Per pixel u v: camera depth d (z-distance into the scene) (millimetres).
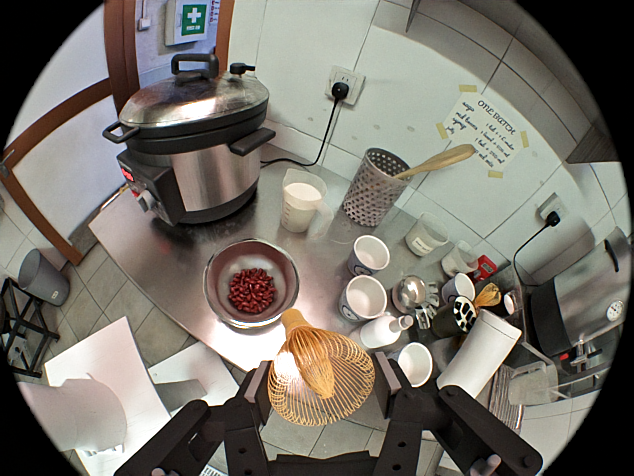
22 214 392
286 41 375
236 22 346
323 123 540
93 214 927
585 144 140
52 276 625
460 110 337
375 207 479
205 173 318
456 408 51
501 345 240
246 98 270
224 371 913
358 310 402
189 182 317
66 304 742
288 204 405
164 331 937
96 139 706
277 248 370
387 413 76
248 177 414
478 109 309
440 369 369
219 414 68
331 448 793
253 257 392
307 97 494
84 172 732
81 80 374
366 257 477
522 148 298
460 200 505
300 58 406
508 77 208
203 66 1214
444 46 244
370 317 339
